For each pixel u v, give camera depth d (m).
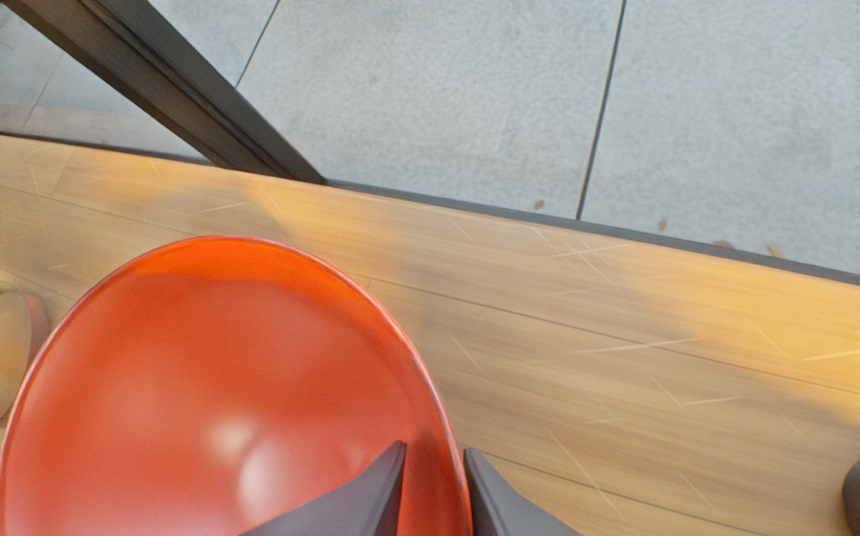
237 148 0.797
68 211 0.217
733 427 0.121
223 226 0.187
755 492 0.115
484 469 0.087
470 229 0.158
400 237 0.164
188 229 0.191
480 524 0.074
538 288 0.146
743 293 0.130
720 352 0.128
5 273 0.218
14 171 0.242
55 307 0.200
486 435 0.138
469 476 0.088
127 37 0.562
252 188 0.188
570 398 0.135
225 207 0.189
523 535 0.060
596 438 0.130
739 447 0.119
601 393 0.133
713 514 0.116
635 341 0.135
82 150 0.228
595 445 0.129
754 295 0.129
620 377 0.133
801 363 0.121
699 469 0.120
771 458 0.116
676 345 0.131
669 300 0.135
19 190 0.235
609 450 0.128
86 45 0.521
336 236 0.171
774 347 0.124
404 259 0.161
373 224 0.169
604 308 0.140
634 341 0.135
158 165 0.208
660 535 0.118
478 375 0.143
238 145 0.798
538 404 0.136
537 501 0.129
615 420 0.130
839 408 0.115
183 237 0.191
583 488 0.127
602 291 0.141
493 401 0.140
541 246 0.150
